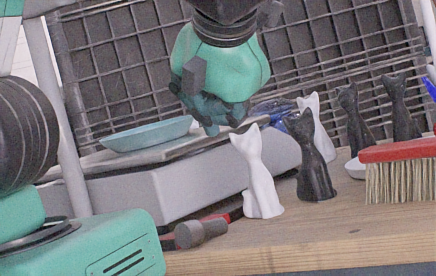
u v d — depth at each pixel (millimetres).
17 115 793
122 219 833
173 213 1134
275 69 3454
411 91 3516
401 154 928
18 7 829
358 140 1330
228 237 1004
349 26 3478
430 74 1298
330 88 3480
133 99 3401
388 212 907
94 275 765
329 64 3476
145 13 3392
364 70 3447
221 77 802
